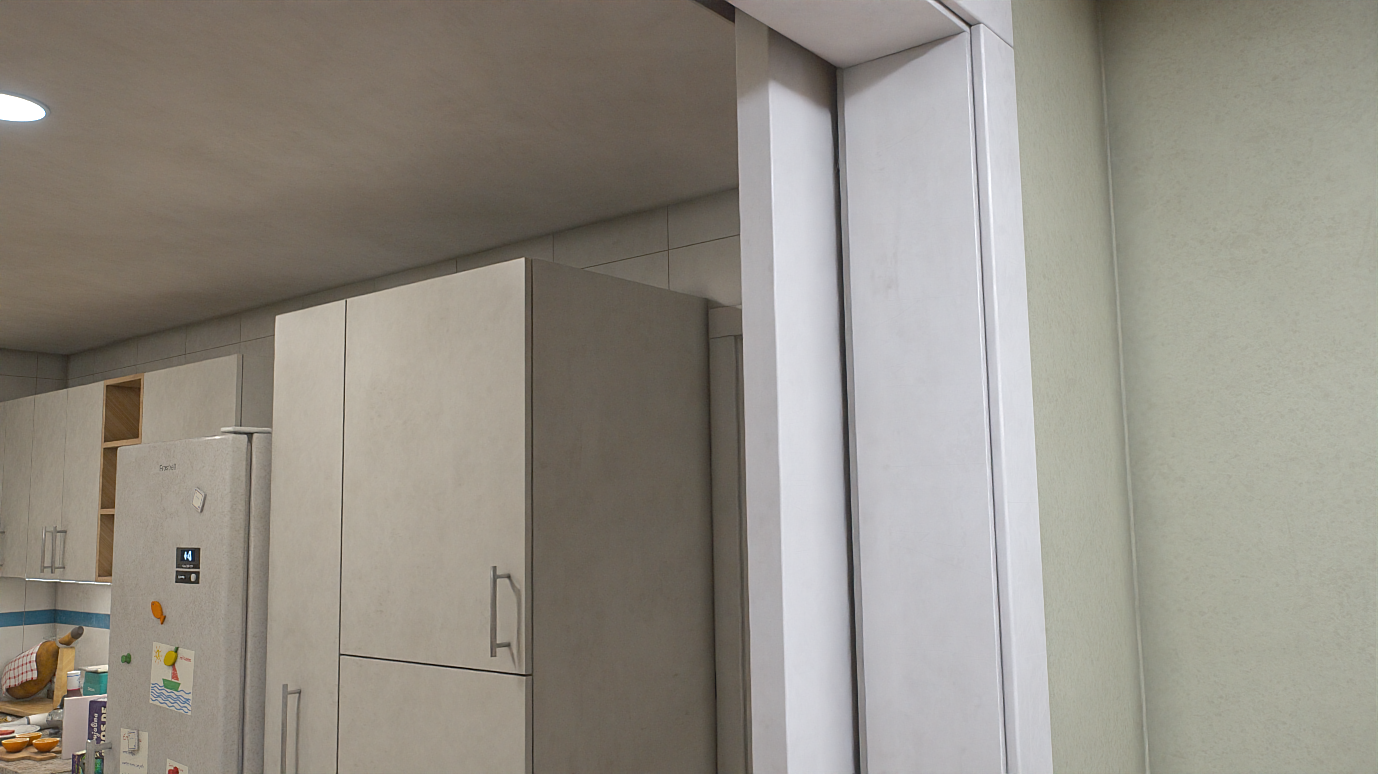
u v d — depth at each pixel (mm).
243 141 2166
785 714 871
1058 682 954
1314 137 1071
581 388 2199
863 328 957
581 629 2141
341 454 2444
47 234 2830
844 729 935
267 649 2571
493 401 2134
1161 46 1171
